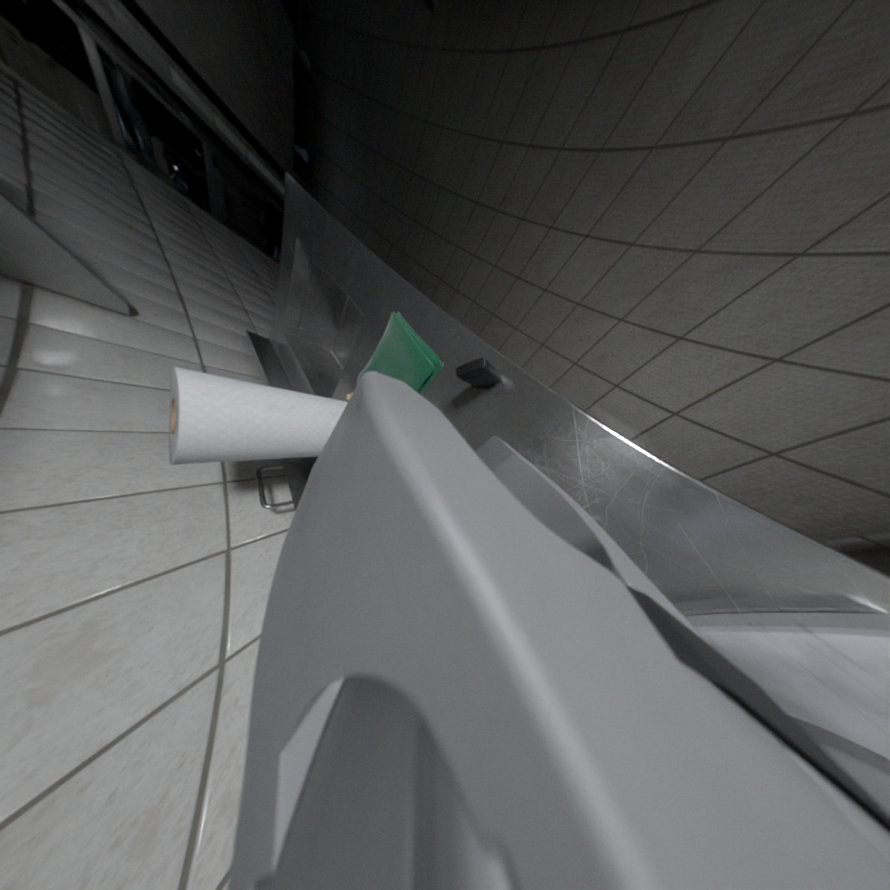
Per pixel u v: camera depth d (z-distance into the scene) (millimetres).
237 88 2267
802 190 721
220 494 423
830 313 677
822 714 143
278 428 295
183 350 641
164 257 958
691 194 816
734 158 785
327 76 2304
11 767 256
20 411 407
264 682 53
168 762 273
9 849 244
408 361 344
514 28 1225
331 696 50
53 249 559
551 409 217
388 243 1833
